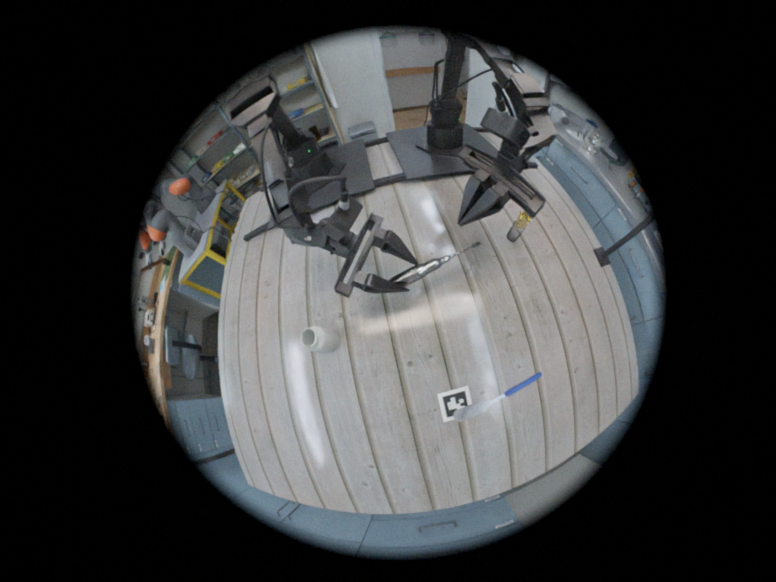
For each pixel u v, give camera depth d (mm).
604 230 480
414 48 1154
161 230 498
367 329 371
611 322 282
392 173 513
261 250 493
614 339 266
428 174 458
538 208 178
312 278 428
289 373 360
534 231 391
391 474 266
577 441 211
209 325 1451
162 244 759
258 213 568
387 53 1220
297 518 312
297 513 346
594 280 325
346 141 1689
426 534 260
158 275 819
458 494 229
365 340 365
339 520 349
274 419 326
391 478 262
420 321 363
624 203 313
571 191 599
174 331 616
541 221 398
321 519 339
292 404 336
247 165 1437
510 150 163
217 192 1057
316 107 1034
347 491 254
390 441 293
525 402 279
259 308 426
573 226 381
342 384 342
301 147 405
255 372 370
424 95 2072
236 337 409
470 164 242
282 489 252
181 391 818
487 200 214
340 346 367
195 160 820
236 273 486
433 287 381
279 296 427
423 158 487
